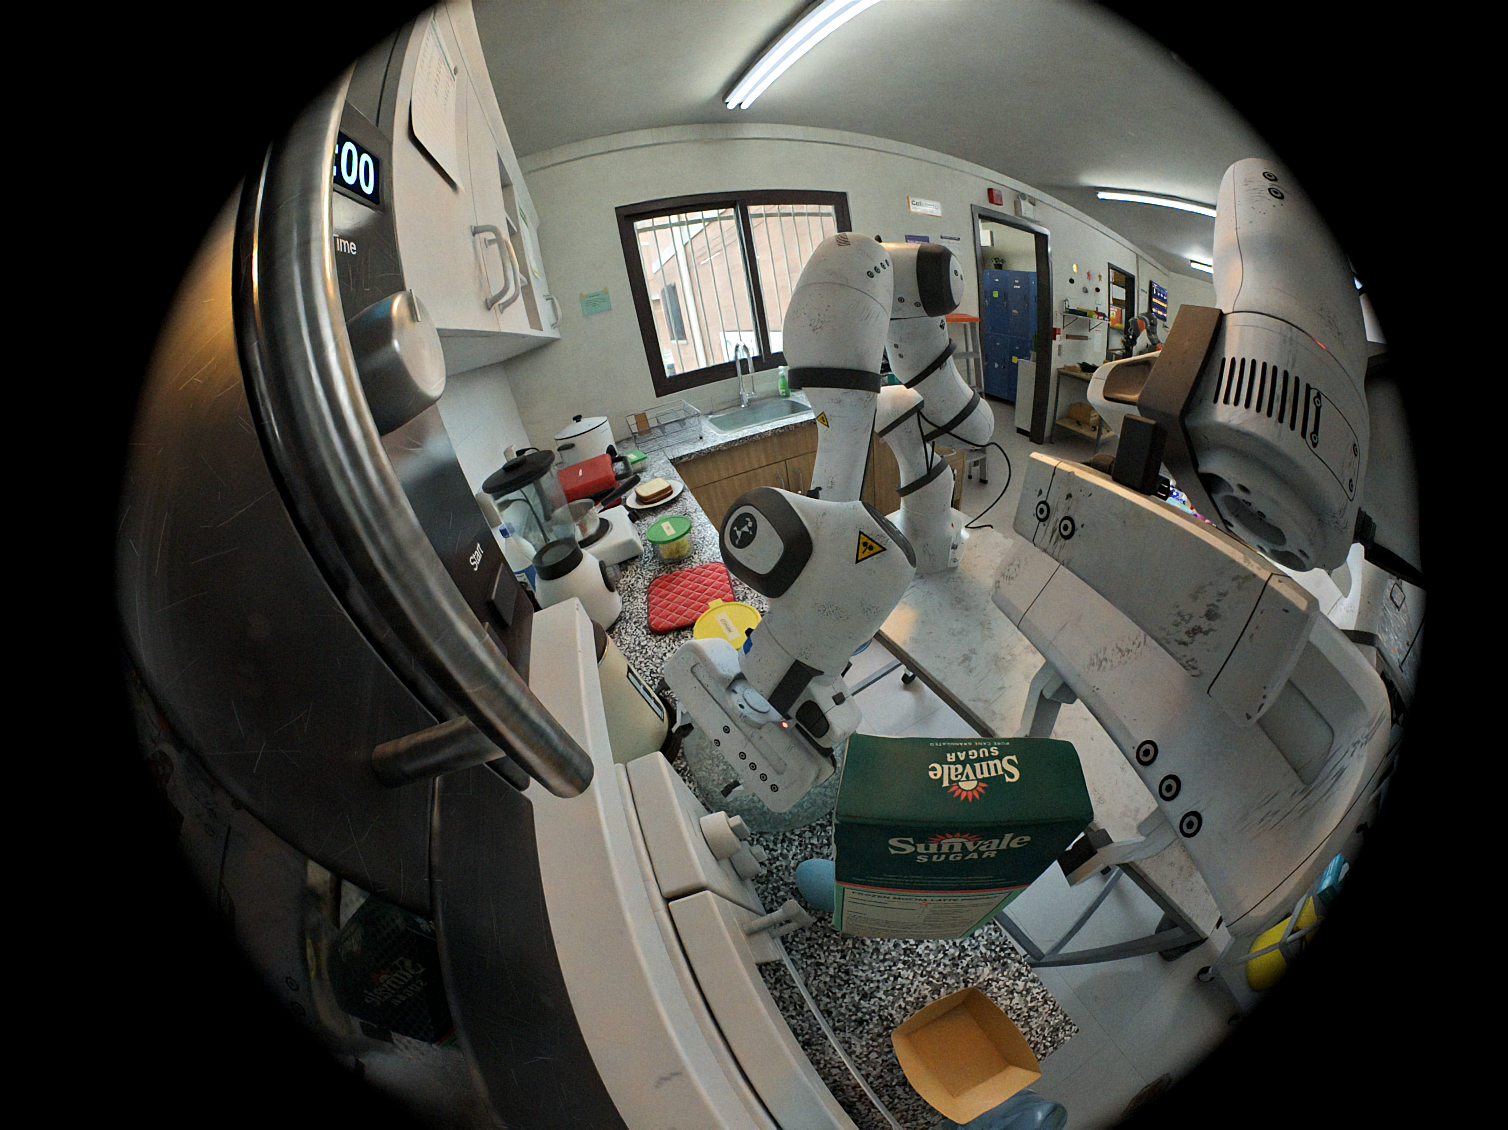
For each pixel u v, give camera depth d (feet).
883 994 0.843
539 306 3.208
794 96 3.074
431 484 0.367
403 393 0.238
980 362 7.845
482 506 3.130
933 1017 0.708
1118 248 8.014
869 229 5.868
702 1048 0.197
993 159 4.767
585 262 4.626
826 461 1.487
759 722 1.191
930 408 2.106
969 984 0.788
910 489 2.554
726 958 0.513
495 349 2.347
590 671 0.626
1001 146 3.984
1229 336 0.165
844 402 1.317
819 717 1.050
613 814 0.420
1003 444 11.336
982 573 2.726
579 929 0.275
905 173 5.283
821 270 1.103
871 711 5.066
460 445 2.905
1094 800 1.308
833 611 1.024
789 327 1.184
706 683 1.329
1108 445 10.791
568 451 4.975
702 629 2.192
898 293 1.336
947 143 4.445
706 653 1.300
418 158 0.413
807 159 4.707
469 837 0.217
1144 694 0.288
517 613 0.545
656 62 1.785
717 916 0.587
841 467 1.453
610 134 3.357
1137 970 1.344
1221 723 0.188
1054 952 1.770
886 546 0.987
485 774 0.290
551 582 2.316
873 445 6.470
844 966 0.967
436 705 0.267
